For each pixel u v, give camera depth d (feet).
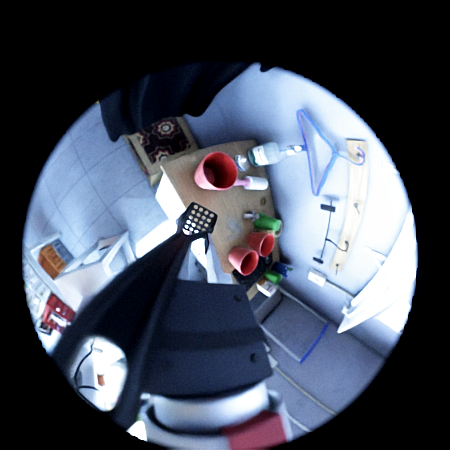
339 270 1.267
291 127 0.630
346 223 0.855
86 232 1.970
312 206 1.210
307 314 2.505
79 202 1.512
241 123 0.978
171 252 0.245
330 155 0.559
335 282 1.477
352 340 1.206
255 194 1.468
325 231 1.244
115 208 2.349
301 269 2.192
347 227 0.866
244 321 0.200
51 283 0.658
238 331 0.175
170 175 0.842
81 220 1.744
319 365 1.353
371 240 0.615
